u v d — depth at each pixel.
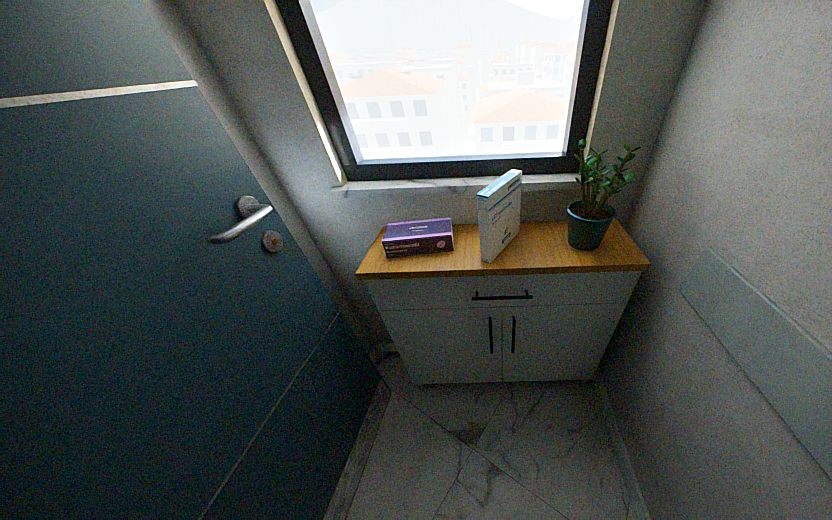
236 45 0.621
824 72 0.381
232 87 0.675
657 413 0.807
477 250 0.816
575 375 1.195
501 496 0.986
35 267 0.315
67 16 0.333
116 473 0.385
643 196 0.845
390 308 0.875
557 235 0.865
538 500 0.973
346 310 1.197
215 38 0.613
